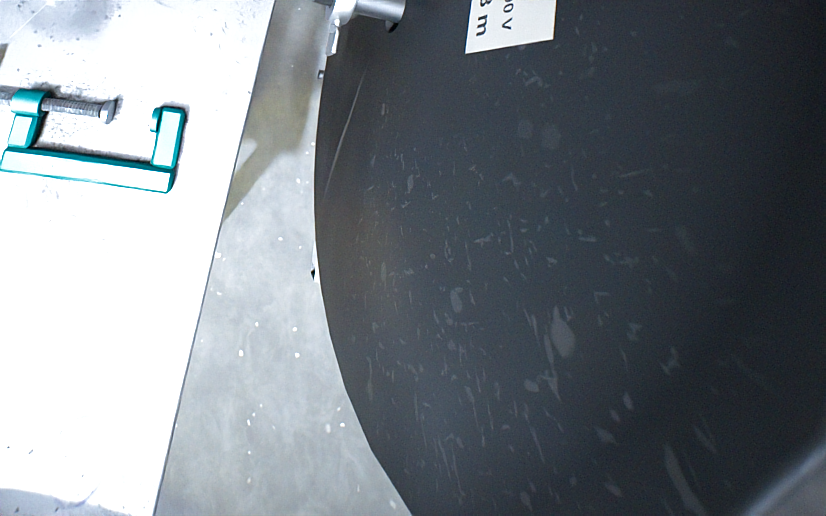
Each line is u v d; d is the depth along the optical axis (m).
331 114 0.414
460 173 0.171
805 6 0.087
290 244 1.102
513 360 0.131
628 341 0.103
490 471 0.136
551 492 0.117
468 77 0.181
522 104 0.145
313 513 0.990
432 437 0.163
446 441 0.155
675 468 0.094
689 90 0.100
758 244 0.086
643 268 0.101
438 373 0.164
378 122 0.275
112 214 0.351
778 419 0.082
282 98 1.194
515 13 0.160
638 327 0.101
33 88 0.378
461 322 0.155
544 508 0.118
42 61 0.384
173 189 0.354
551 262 0.123
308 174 1.143
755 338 0.085
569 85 0.129
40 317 0.335
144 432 0.318
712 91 0.096
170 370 0.325
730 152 0.091
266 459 1.008
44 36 0.390
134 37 0.388
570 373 0.114
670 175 0.099
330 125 0.407
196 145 0.363
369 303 0.232
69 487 0.313
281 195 1.130
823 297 0.079
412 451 0.174
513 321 0.133
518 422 0.127
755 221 0.086
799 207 0.082
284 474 1.003
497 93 0.159
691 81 0.100
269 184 1.137
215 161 0.359
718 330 0.089
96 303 0.336
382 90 0.282
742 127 0.090
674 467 0.094
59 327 0.333
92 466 0.315
